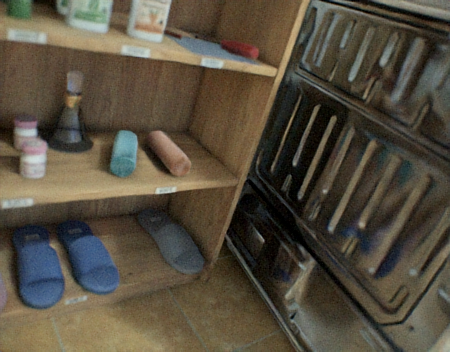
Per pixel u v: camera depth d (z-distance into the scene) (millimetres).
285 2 803
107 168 812
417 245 682
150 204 1207
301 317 956
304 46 977
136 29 670
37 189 671
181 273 1017
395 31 738
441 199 646
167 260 1027
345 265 842
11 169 700
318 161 931
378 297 763
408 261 697
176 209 1208
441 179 648
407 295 695
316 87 933
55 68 823
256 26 878
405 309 697
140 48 620
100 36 602
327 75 902
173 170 868
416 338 688
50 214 1011
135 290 974
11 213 941
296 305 968
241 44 777
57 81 840
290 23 796
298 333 957
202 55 709
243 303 1085
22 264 815
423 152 680
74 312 886
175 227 1089
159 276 976
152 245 1077
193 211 1129
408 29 712
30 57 780
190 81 1051
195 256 1061
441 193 647
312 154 938
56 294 803
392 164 742
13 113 819
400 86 732
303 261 945
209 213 1065
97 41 577
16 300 778
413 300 685
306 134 968
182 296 1041
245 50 765
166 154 870
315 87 937
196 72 1047
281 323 1041
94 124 950
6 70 766
